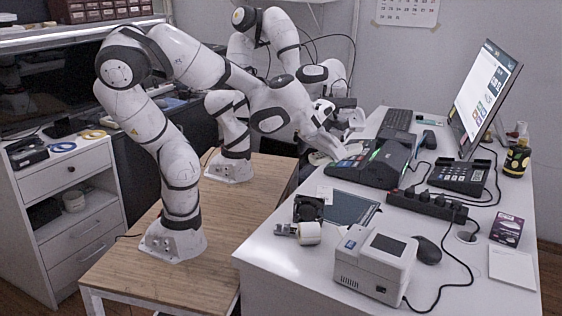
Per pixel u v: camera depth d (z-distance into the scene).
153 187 2.161
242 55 1.547
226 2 2.632
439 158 1.550
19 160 1.495
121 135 1.873
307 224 1.089
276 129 1.053
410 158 1.519
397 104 2.322
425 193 1.245
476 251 1.093
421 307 0.911
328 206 1.282
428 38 2.099
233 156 1.619
